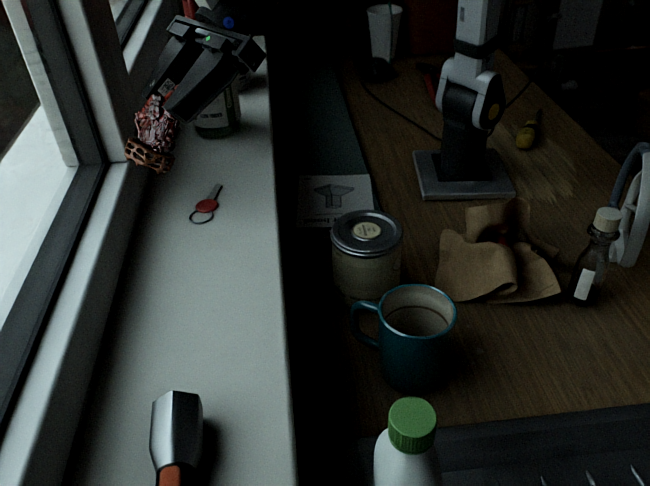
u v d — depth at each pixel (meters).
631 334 0.665
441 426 0.578
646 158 0.663
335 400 0.609
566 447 0.552
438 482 0.389
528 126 1.033
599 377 0.618
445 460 0.546
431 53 1.417
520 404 0.595
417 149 1.038
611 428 0.565
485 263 0.718
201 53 0.574
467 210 0.730
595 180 0.931
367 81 1.301
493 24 0.778
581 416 0.576
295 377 0.635
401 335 0.553
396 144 1.057
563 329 0.676
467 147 0.887
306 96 1.210
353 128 1.081
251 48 0.502
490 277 0.706
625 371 0.623
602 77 2.924
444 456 0.549
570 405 0.592
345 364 0.647
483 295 0.727
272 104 1.222
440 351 0.568
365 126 1.121
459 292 0.728
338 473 0.542
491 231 0.753
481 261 0.720
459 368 0.636
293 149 1.025
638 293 0.719
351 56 1.434
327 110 1.150
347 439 0.571
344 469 0.543
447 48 1.410
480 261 0.720
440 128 1.101
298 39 1.507
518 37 2.635
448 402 0.601
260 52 0.510
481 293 0.703
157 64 0.574
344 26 1.446
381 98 1.224
